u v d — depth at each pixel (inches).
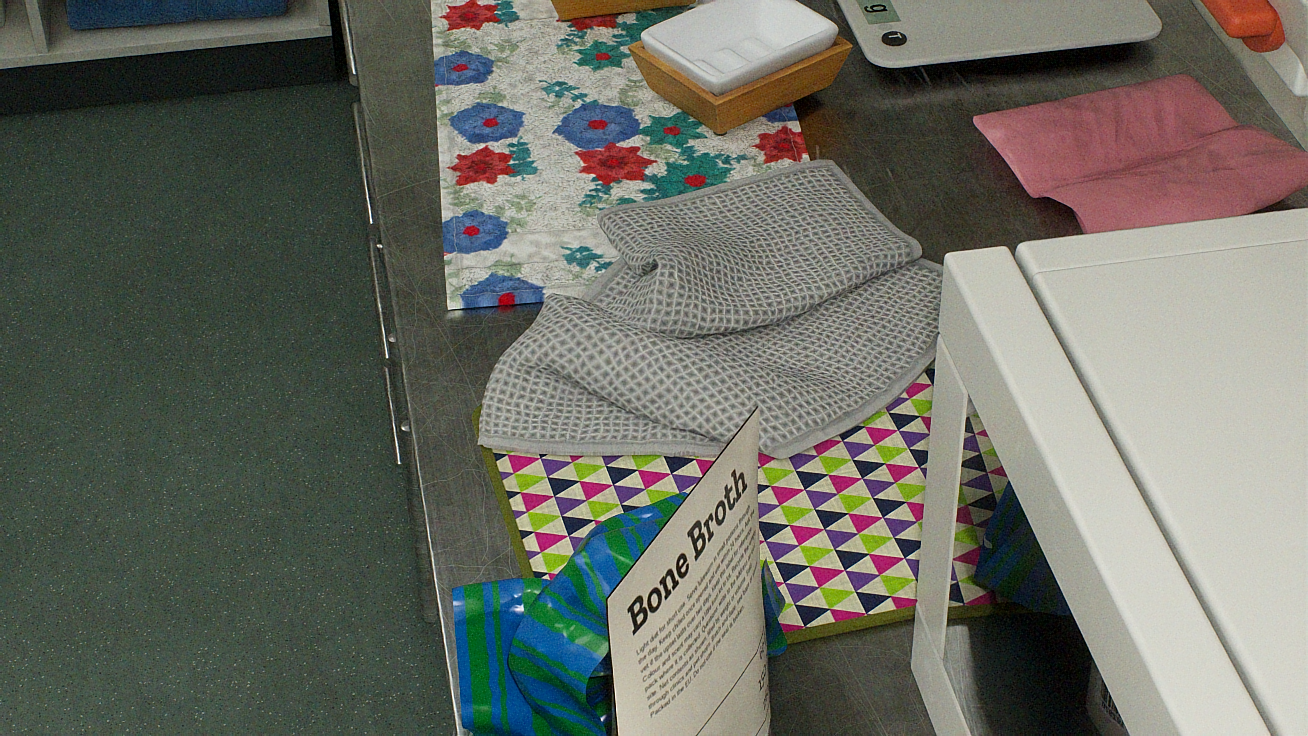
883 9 63.34
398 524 100.65
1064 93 60.97
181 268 116.67
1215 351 34.60
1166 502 31.85
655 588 35.51
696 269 51.97
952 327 36.97
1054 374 34.32
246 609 96.47
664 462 48.71
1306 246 36.78
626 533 42.47
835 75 60.60
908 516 47.21
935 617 40.59
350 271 116.25
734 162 58.12
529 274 54.30
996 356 34.76
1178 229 37.22
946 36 62.11
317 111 128.87
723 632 37.65
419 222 56.48
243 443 105.31
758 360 51.28
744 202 56.41
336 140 126.36
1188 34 63.39
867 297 53.42
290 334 112.01
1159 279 36.12
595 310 51.86
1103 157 57.97
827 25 59.88
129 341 111.74
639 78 61.57
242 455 104.62
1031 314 35.55
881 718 42.89
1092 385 34.09
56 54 125.39
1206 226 37.28
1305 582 30.51
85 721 91.44
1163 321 35.22
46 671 93.72
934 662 41.09
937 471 39.13
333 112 128.76
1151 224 54.46
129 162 124.83
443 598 45.67
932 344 51.71
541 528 47.07
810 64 59.30
